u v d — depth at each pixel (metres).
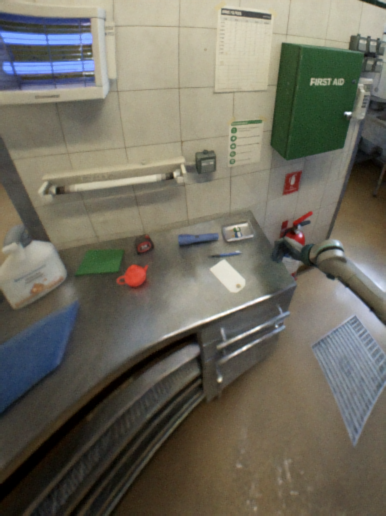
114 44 0.575
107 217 0.757
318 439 0.853
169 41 0.668
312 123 0.877
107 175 0.671
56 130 0.583
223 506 0.763
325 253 0.528
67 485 0.557
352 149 1.306
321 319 1.251
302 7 0.836
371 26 1.038
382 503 0.807
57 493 0.553
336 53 0.811
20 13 0.393
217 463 0.801
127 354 0.475
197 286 0.670
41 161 0.586
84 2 0.514
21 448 0.408
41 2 0.469
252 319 0.689
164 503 0.765
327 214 1.448
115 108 0.657
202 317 0.575
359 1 0.951
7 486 0.523
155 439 0.669
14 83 0.463
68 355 0.474
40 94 0.456
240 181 0.997
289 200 1.203
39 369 0.449
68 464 0.527
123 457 0.610
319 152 0.957
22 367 0.454
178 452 0.812
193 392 0.730
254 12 0.759
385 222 2.150
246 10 0.744
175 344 0.672
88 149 0.651
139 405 0.615
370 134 2.525
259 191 1.074
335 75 0.846
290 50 0.800
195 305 0.607
